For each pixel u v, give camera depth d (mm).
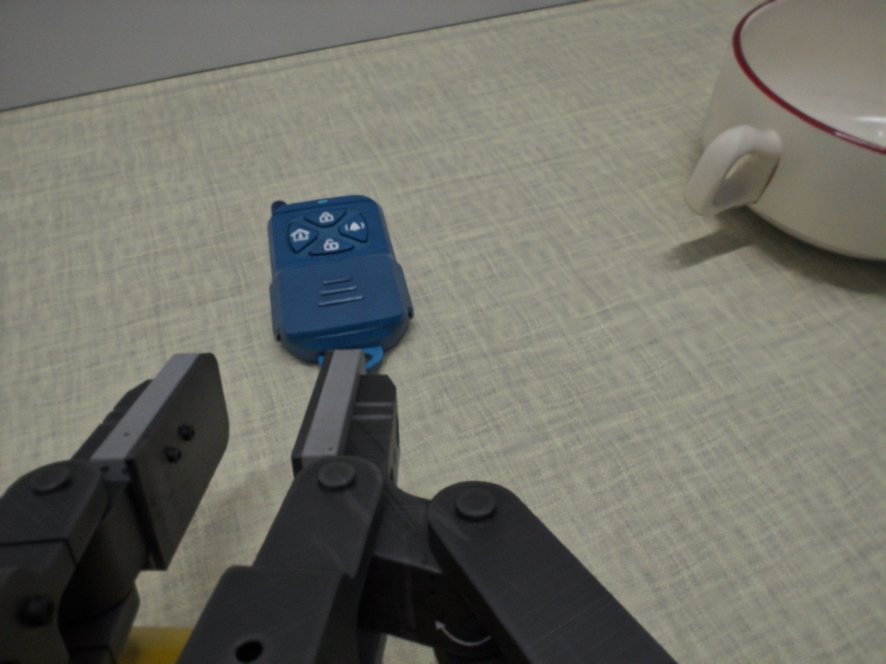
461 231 219
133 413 105
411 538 83
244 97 271
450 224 222
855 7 229
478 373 183
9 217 224
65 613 89
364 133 255
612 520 156
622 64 289
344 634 67
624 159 245
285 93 273
